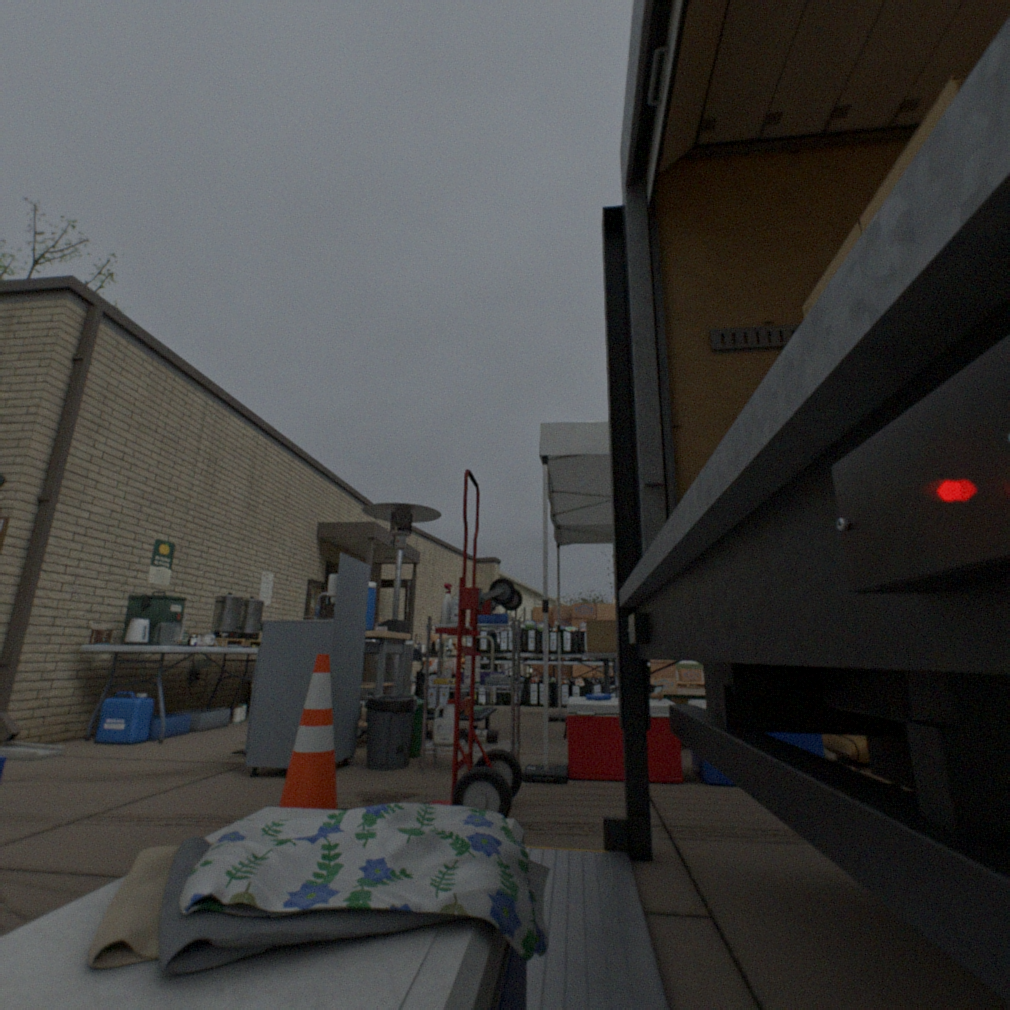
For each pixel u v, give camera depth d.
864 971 1.264
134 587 4.980
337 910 0.436
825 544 0.515
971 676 0.578
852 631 0.467
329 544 8.966
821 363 0.387
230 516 6.387
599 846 2.072
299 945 0.418
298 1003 0.349
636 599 1.862
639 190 2.624
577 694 7.603
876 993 1.181
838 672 1.194
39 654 4.083
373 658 5.075
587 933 1.329
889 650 0.413
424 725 3.368
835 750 3.204
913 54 2.276
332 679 3.250
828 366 0.377
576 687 7.637
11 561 3.891
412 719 3.534
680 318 2.514
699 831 2.268
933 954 1.342
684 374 2.440
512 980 0.558
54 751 3.666
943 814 0.562
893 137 2.609
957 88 0.948
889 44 2.241
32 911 1.495
